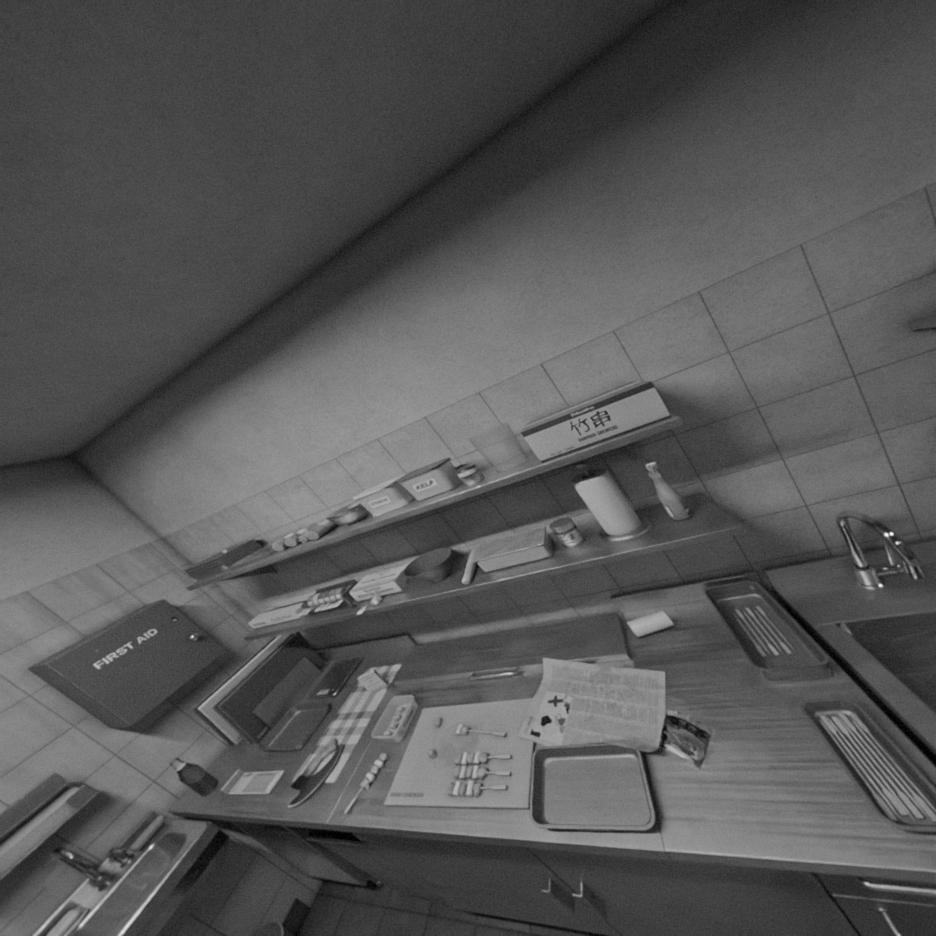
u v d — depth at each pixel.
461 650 1.358
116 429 1.400
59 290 0.680
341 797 0.985
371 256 0.918
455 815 0.815
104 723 1.218
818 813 0.584
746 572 1.070
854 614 0.883
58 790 1.050
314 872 1.413
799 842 0.562
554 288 0.859
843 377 0.812
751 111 0.663
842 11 0.592
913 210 0.673
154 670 1.287
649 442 0.971
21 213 0.521
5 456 1.273
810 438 0.881
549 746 0.851
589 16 0.590
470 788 0.836
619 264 0.810
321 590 1.428
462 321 0.939
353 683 1.489
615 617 1.184
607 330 0.874
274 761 1.233
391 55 0.522
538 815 0.738
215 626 1.638
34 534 1.322
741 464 0.944
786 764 0.660
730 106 0.666
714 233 0.751
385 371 1.048
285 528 1.438
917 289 0.720
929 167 0.646
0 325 0.702
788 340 0.804
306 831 1.217
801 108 0.648
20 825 0.987
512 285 0.876
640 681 0.946
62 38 0.374
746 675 0.848
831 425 0.859
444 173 0.807
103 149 0.486
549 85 0.692
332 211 0.777
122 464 1.484
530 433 0.802
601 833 0.675
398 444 1.148
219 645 1.490
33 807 1.028
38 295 0.671
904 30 0.586
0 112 0.409
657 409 0.725
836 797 0.593
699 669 0.912
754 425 0.896
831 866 0.531
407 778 0.944
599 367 0.915
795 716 0.727
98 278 0.691
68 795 1.046
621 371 0.908
